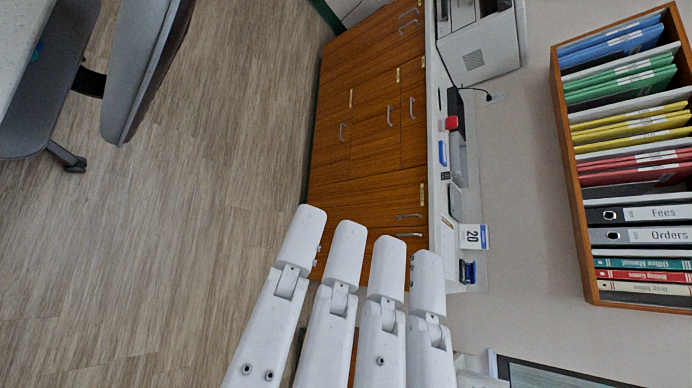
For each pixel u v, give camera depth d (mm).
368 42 1573
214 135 1250
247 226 1344
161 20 219
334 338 81
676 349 897
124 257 934
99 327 863
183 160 1126
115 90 294
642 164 900
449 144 1338
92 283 861
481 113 1515
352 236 108
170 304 1033
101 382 854
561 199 1191
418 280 109
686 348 885
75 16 555
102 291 878
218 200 1234
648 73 929
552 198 1212
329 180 1496
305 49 1861
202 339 1116
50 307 782
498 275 1272
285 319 80
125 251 938
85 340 834
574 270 1106
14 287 733
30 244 764
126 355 911
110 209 916
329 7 1989
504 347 1191
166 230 1048
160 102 1077
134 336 934
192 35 1213
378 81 1442
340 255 101
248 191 1370
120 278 919
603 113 1001
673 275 817
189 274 1100
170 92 1112
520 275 1218
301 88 1785
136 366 930
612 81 986
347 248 104
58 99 527
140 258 971
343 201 1389
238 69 1395
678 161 861
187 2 226
